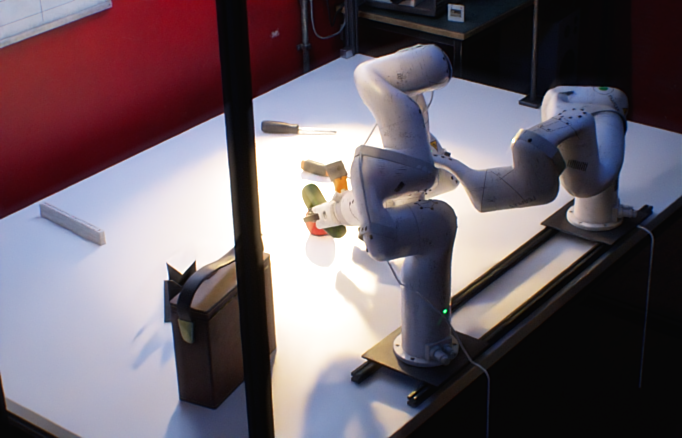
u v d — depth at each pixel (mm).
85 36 3387
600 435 3595
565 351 3961
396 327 2688
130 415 2447
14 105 3262
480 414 3695
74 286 2871
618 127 2711
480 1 4170
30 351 2648
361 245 2997
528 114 3627
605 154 2663
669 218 3196
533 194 2556
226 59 1782
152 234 3072
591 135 2595
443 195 3207
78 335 2696
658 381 3811
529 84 4747
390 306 2761
